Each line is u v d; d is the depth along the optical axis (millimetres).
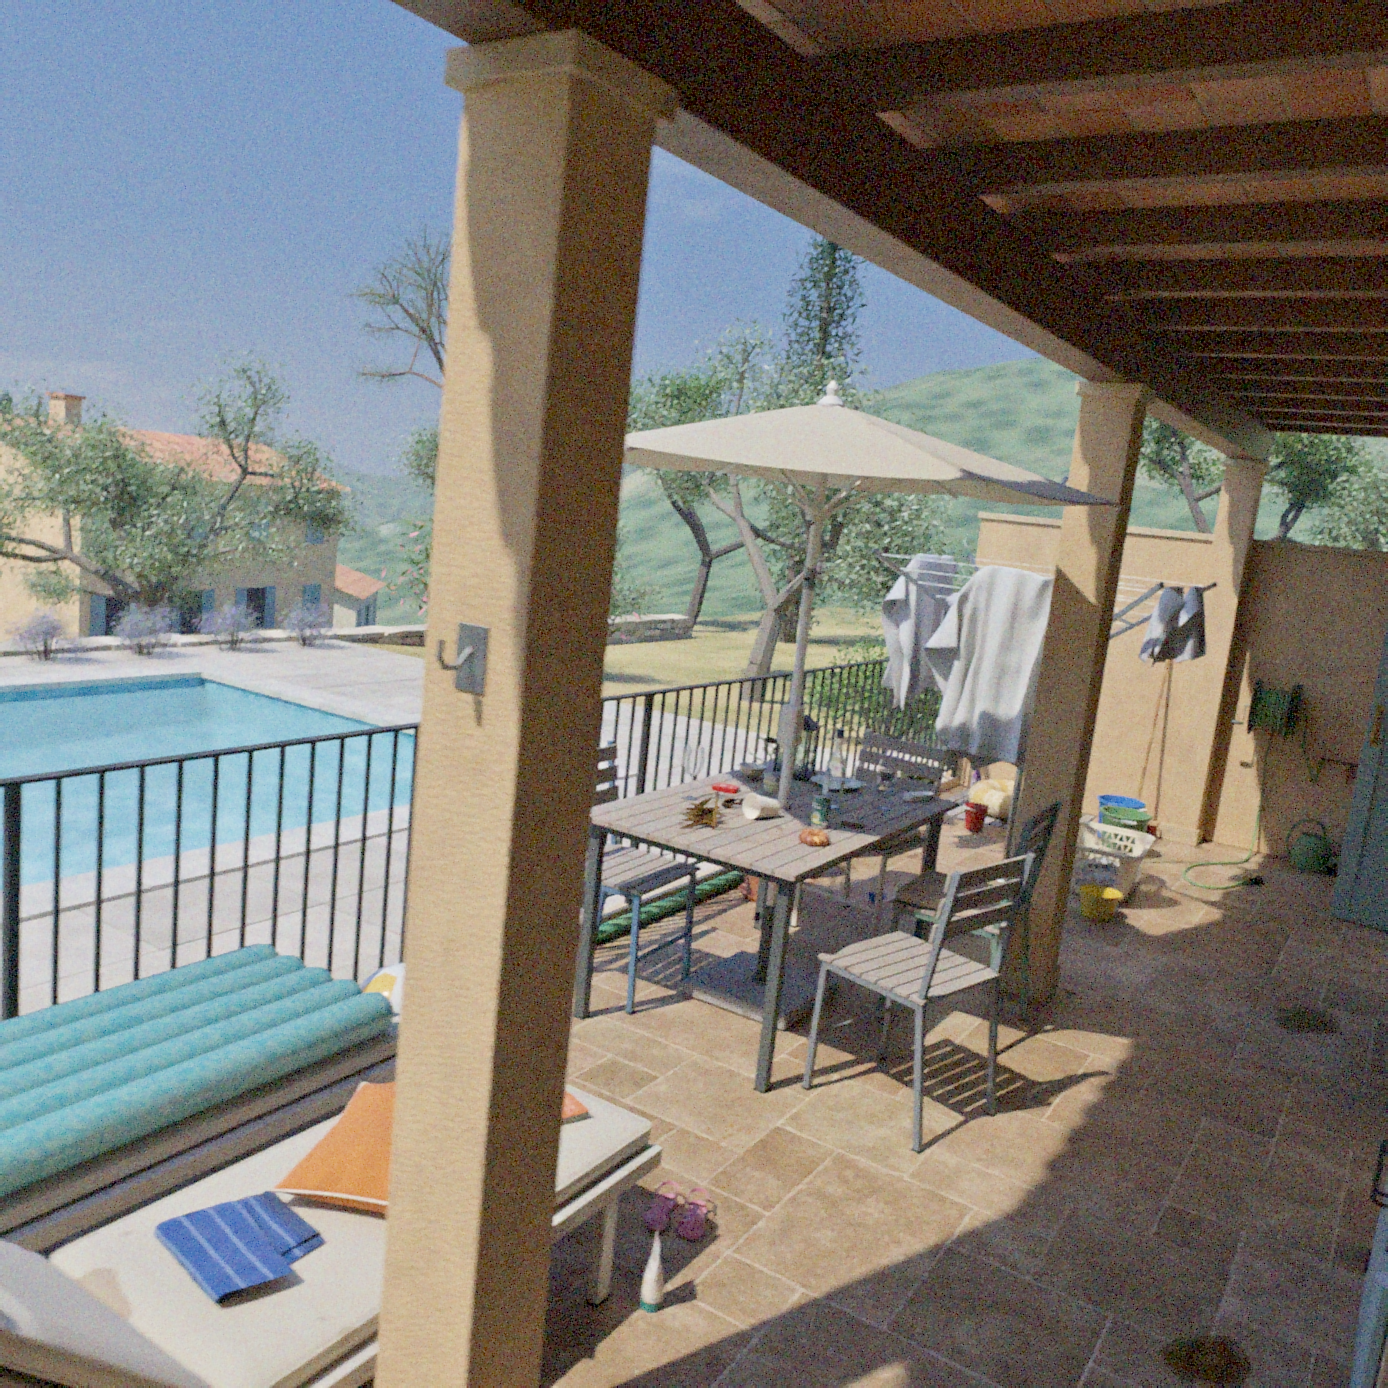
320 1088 2903
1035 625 5477
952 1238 3072
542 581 1697
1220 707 7382
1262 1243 3193
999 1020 4474
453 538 1749
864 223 2401
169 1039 2770
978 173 2765
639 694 4904
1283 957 5525
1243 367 5192
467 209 1684
